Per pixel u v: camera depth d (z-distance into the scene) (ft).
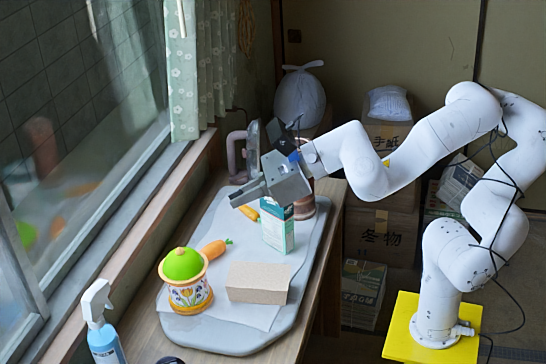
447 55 8.122
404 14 7.963
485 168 9.054
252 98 7.675
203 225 5.400
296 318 4.518
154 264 5.254
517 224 3.529
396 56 8.344
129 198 4.979
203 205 5.842
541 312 7.470
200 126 5.621
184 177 5.339
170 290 4.395
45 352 3.655
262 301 4.487
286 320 4.368
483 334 4.276
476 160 9.020
